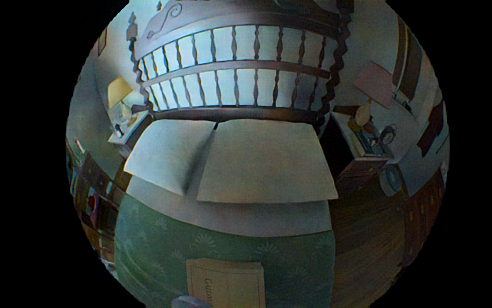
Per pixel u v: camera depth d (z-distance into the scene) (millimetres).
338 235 684
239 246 292
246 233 330
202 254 258
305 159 384
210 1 196
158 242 244
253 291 134
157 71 466
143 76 462
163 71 476
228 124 504
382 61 298
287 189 339
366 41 263
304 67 421
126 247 146
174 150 406
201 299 92
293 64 418
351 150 431
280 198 340
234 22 289
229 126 491
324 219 350
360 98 535
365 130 510
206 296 104
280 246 294
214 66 436
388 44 182
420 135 491
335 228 733
